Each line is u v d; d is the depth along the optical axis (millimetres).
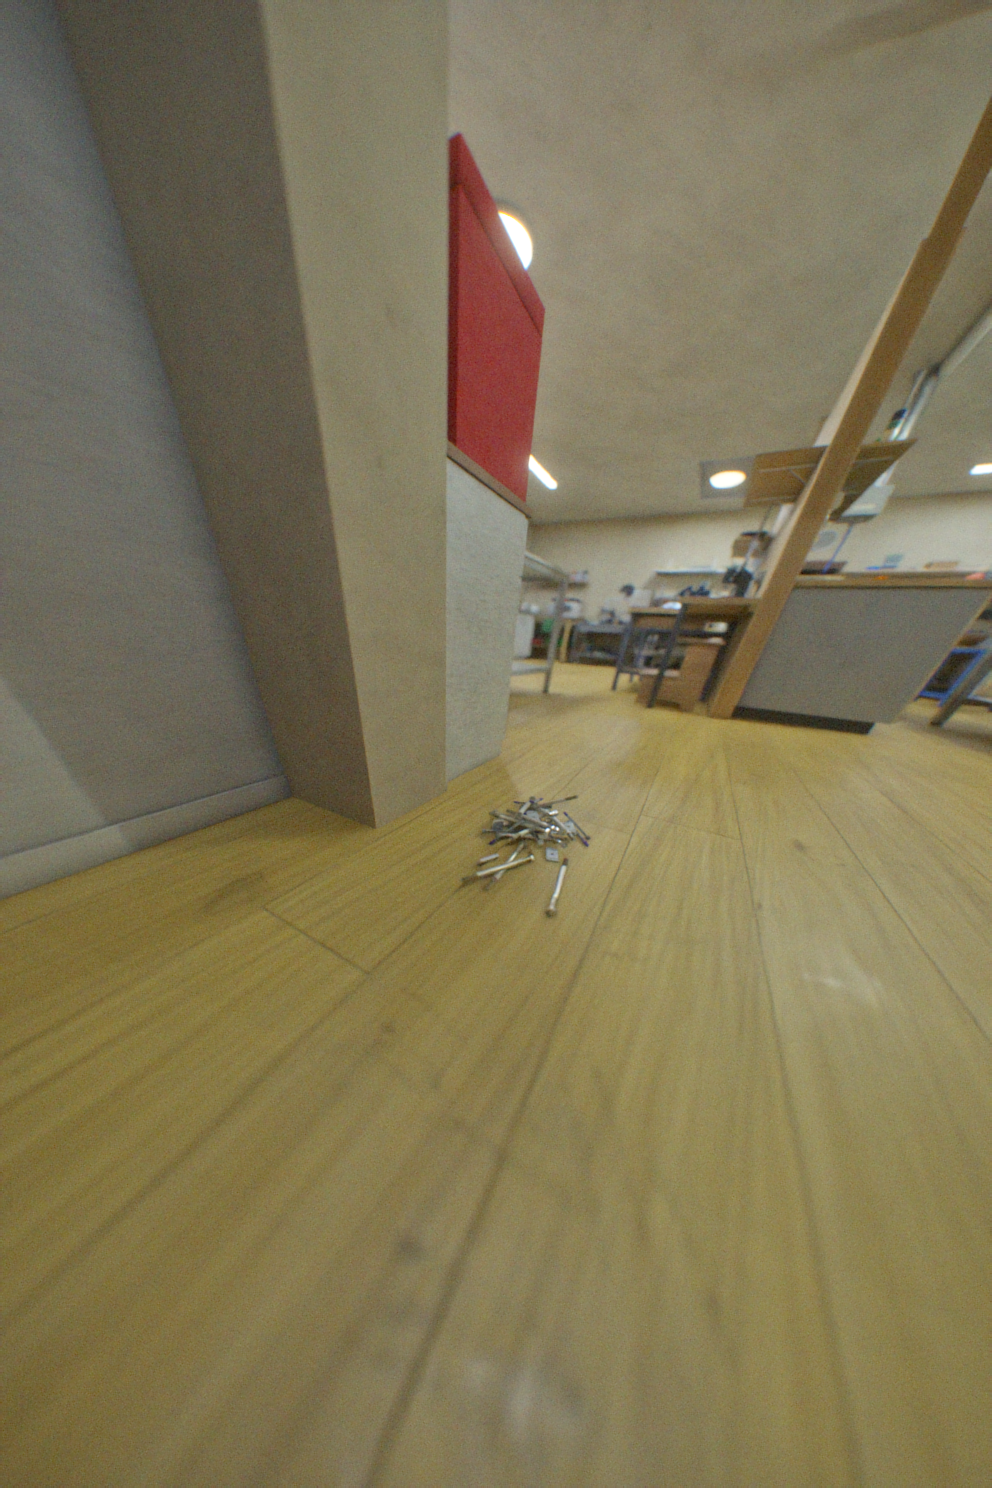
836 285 1559
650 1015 340
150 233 329
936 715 2116
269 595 477
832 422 1521
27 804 416
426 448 443
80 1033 294
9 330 311
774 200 1282
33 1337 171
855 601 1509
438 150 342
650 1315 188
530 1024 325
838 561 3634
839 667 1628
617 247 1470
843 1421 165
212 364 360
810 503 1367
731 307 1692
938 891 557
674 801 817
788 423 2509
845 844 679
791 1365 177
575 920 449
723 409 2411
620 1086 284
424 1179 229
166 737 509
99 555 398
